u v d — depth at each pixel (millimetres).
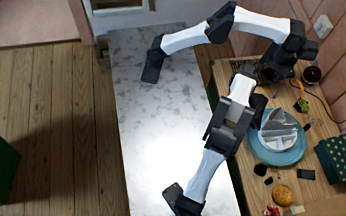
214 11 2161
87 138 1909
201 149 1073
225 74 1265
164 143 1077
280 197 1003
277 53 1017
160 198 986
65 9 2416
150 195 989
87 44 2242
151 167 1034
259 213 1007
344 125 1142
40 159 1830
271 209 995
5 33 2276
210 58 2251
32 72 2121
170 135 1092
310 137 1148
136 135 1086
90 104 2023
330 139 1058
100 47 2183
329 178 1056
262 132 1090
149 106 1143
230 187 1014
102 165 1833
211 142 717
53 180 1775
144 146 1068
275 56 1040
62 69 2143
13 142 1871
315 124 1175
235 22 891
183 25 1341
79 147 1879
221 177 1029
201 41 1012
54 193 1740
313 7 1240
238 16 888
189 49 1279
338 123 1142
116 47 1266
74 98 2038
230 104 722
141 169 1029
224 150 746
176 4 2040
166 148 1068
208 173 770
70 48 2233
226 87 1235
